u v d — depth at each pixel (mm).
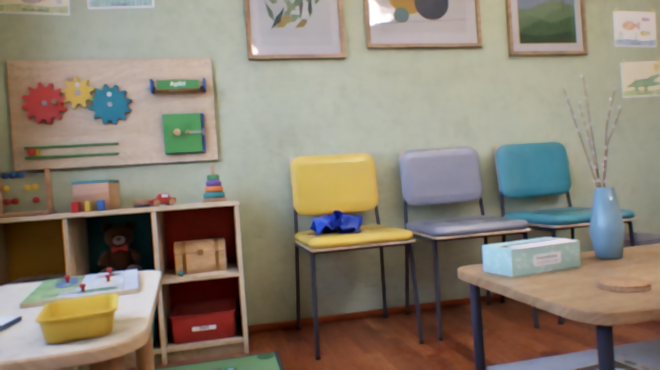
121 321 826
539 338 2080
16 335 784
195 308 2359
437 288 2155
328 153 2567
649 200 2984
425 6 2674
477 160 2620
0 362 657
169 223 2369
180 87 2329
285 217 2517
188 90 2365
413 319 2487
